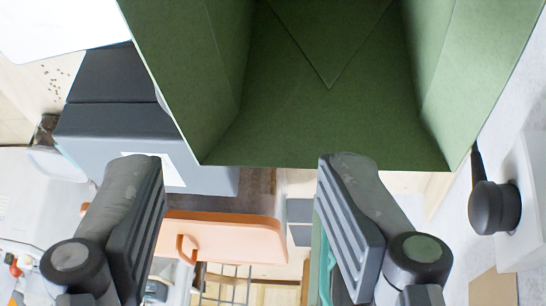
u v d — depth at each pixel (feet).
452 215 1.803
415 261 0.194
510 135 1.109
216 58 0.423
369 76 0.539
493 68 0.311
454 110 0.405
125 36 0.990
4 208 7.987
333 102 0.523
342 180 0.278
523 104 0.999
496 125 1.234
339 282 8.345
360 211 0.243
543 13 0.805
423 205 2.530
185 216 1.678
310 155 0.489
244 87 0.549
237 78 0.516
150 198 0.259
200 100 0.432
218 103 0.470
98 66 1.324
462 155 0.420
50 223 8.121
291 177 2.332
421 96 0.480
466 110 0.381
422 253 0.197
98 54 1.354
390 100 0.516
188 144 0.449
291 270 17.932
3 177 8.449
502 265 0.875
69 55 1.495
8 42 1.004
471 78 0.351
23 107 1.877
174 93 0.384
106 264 0.189
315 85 0.539
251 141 0.507
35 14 0.906
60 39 1.000
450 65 0.379
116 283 0.210
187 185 1.432
